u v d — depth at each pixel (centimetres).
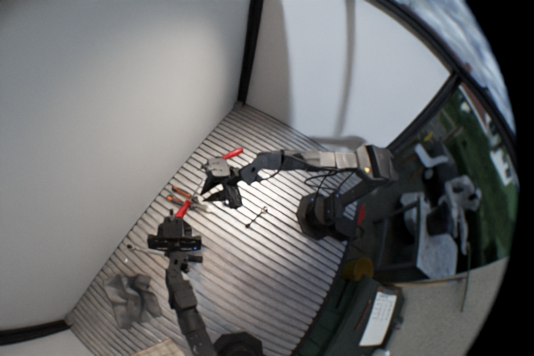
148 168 56.8
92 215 42.6
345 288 64.1
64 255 37.2
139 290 55.9
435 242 64.5
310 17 39.7
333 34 39.5
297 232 66.6
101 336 46.0
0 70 9.1
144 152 50.5
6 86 11.2
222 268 61.6
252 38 58.2
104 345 44.4
